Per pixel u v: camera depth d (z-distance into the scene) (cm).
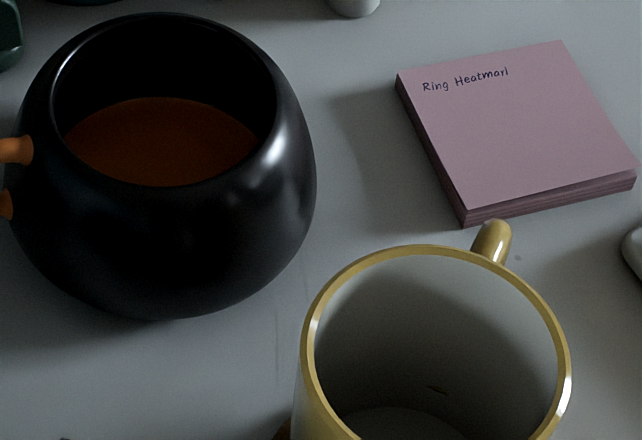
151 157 58.3
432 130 60.7
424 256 46.0
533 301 45.3
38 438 52.0
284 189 53.2
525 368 47.0
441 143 60.3
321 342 46.2
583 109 62.0
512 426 48.9
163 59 58.3
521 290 45.5
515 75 62.9
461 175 59.3
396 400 52.7
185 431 52.7
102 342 54.5
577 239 59.3
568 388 43.6
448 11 66.0
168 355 54.5
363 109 62.2
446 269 46.5
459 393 51.1
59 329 54.7
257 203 52.3
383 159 60.8
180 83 59.7
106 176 50.9
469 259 46.0
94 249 51.9
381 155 60.9
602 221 60.0
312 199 55.9
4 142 51.7
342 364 49.4
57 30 63.2
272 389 54.1
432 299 47.8
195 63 58.3
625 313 57.5
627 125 63.1
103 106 59.3
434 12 65.9
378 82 63.2
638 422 54.7
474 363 49.5
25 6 63.9
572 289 57.9
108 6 64.3
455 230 59.0
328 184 59.8
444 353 49.9
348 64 63.6
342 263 57.6
